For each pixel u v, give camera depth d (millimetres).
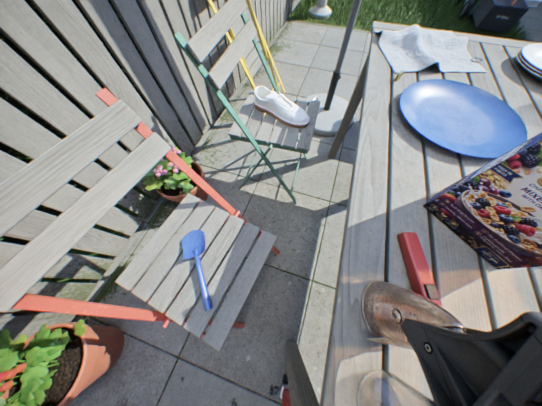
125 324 860
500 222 254
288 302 908
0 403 511
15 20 467
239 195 1183
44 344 580
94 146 343
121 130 371
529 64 557
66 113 609
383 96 494
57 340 597
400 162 390
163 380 772
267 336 844
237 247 564
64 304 359
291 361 599
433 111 463
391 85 529
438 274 288
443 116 454
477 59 585
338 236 1063
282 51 2018
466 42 608
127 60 735
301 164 1304
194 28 999
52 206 643
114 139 365
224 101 608
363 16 2355
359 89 872
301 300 912
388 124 444
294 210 1138
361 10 2547
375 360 239
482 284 289
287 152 1354
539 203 213
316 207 1148
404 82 524
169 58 908
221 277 525
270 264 990
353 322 258
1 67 468
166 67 906
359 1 905
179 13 890
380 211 337
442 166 386
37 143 567
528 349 91
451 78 535
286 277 960
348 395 224
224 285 515
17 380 613
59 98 583
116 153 798
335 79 1239
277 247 1032
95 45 630
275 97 783
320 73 1828
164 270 532
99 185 358
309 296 922
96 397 746
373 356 241
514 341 108
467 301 271
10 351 515
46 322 729
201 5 999
